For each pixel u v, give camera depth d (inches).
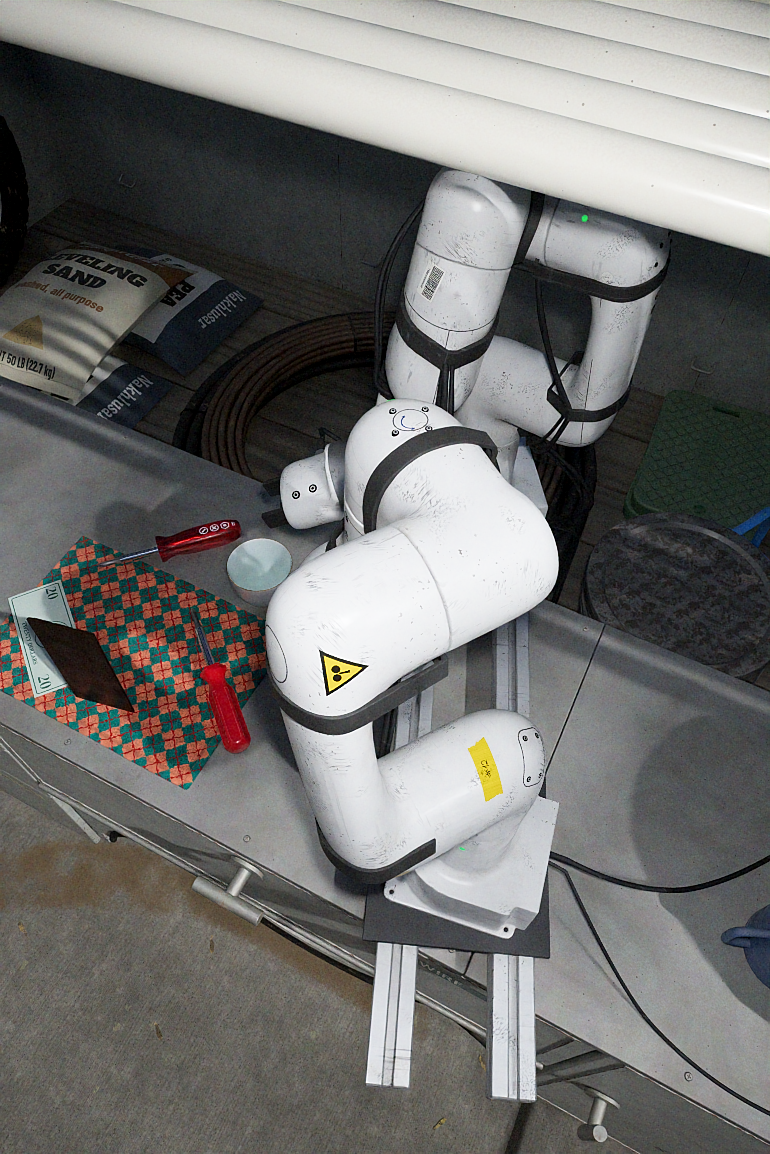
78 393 70.30
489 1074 27.50
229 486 44.21
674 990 30.24
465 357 24.65
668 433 72.04
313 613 15.62
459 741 22.08
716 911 31.93
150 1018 62.79
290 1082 60.59
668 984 30.35
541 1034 33.03
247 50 16.01
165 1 17.79
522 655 36.66
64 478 44.23
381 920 29.68
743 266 66.65
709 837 33.64
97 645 31.08
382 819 19.50
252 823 33.46
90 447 45.63
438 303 24.05
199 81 16.63
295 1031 62.54
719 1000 30.08
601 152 14.23
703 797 34.64
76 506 43.09
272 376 71.89
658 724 36.58
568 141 14.37
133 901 67.77
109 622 38.77
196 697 36.59
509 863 28.11
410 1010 28.20
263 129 77.91
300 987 64.33
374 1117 59.46
